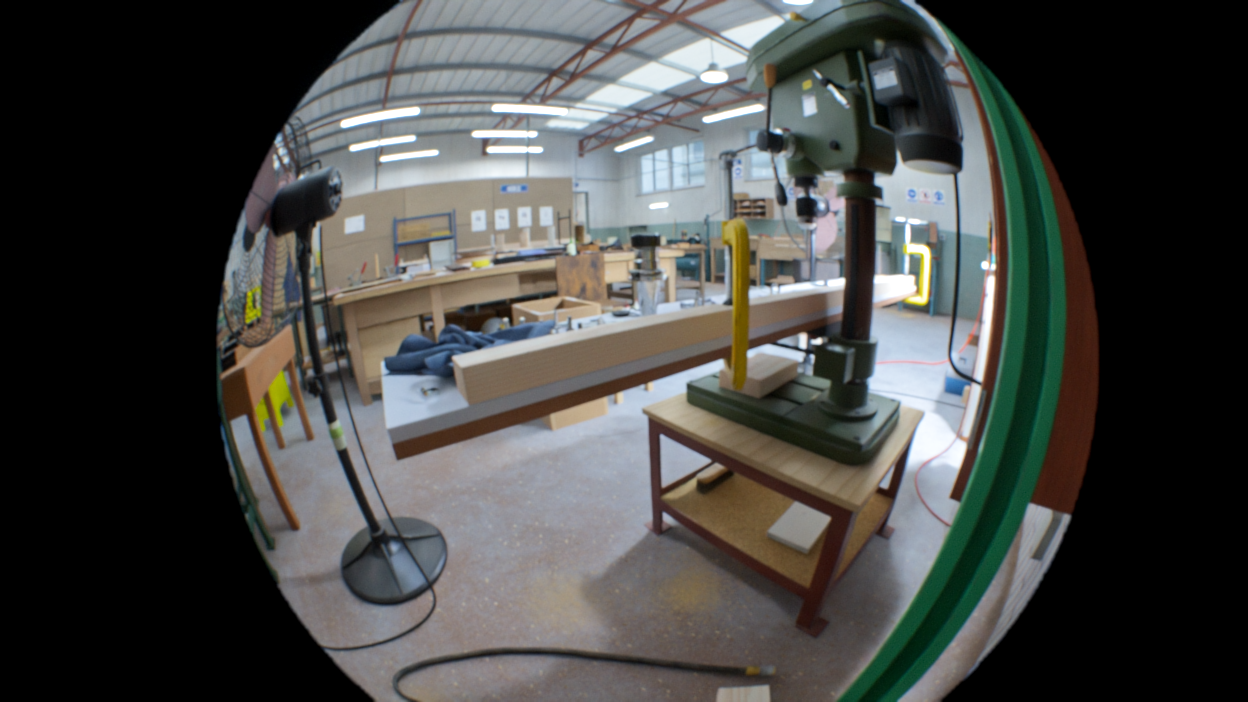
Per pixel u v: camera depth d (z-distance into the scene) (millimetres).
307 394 2123
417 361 428
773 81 625
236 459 542
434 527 1021
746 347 495
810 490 636
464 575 871
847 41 467
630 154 8770
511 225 5469
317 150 4083
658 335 471
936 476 1186
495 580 872
